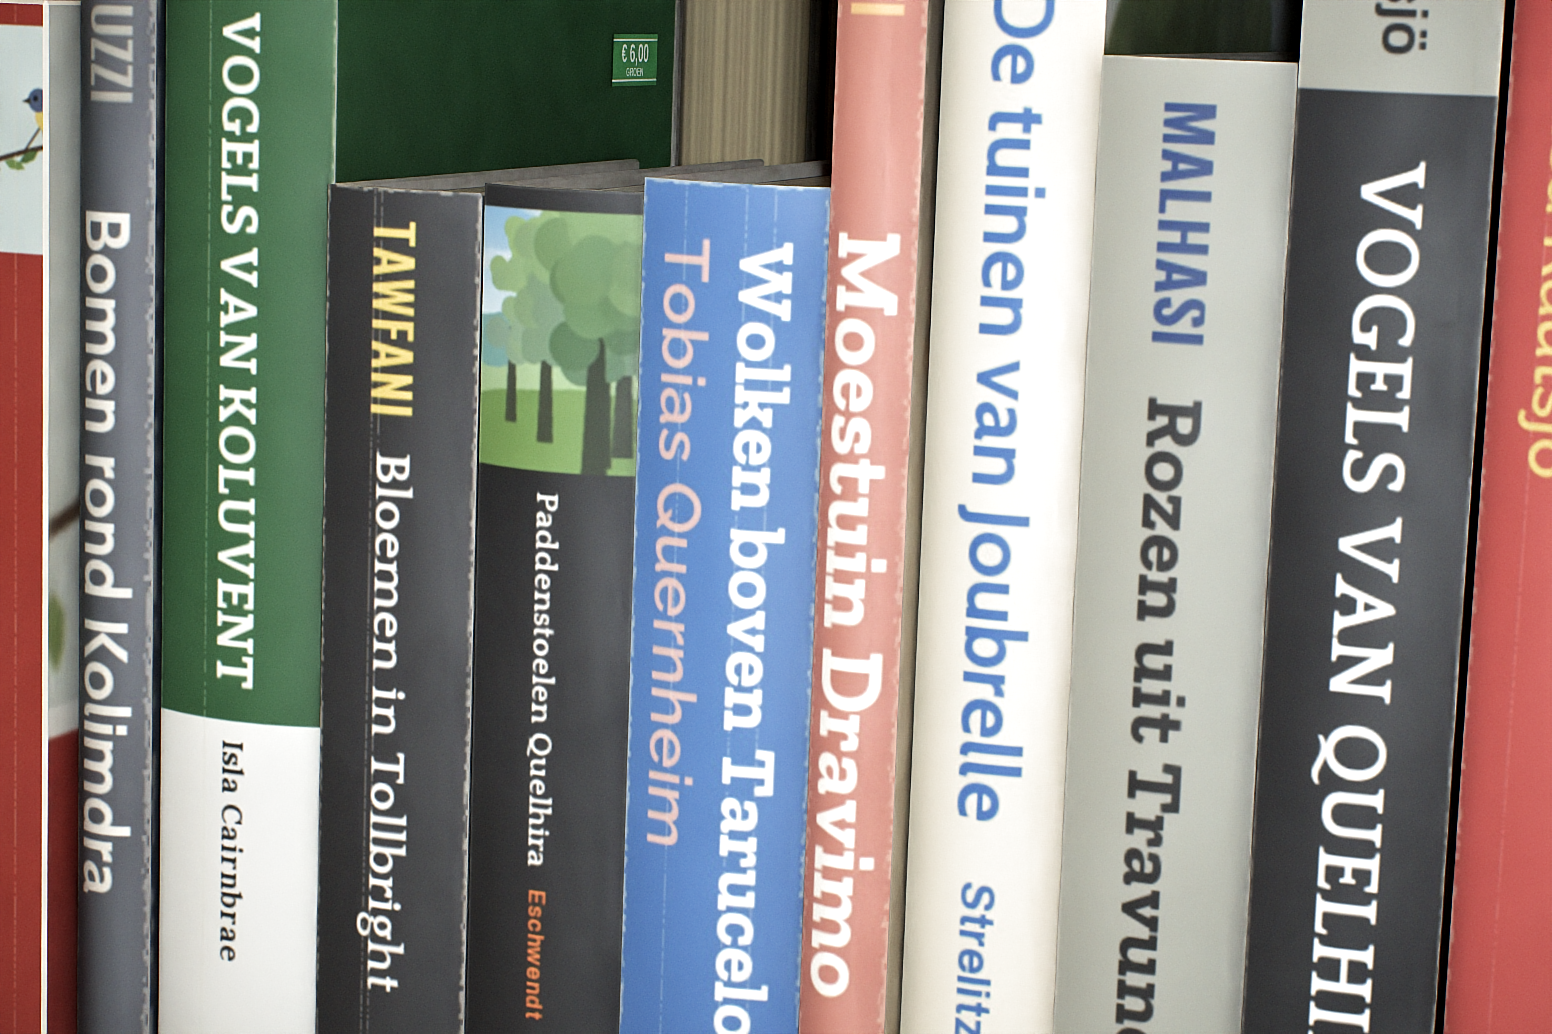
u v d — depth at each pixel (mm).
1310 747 586
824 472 616
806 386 618
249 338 664
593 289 631
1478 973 586
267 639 672
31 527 677
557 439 637
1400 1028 588
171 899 691
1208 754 598
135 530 678
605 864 648
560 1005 653
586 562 639
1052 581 610
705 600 628
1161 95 584
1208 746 598
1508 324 571
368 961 668
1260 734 592
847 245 607
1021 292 602
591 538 639
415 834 661
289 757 675
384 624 656
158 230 671
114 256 669
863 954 625
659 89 804
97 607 682
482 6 711
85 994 697
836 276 609
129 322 671
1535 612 573
